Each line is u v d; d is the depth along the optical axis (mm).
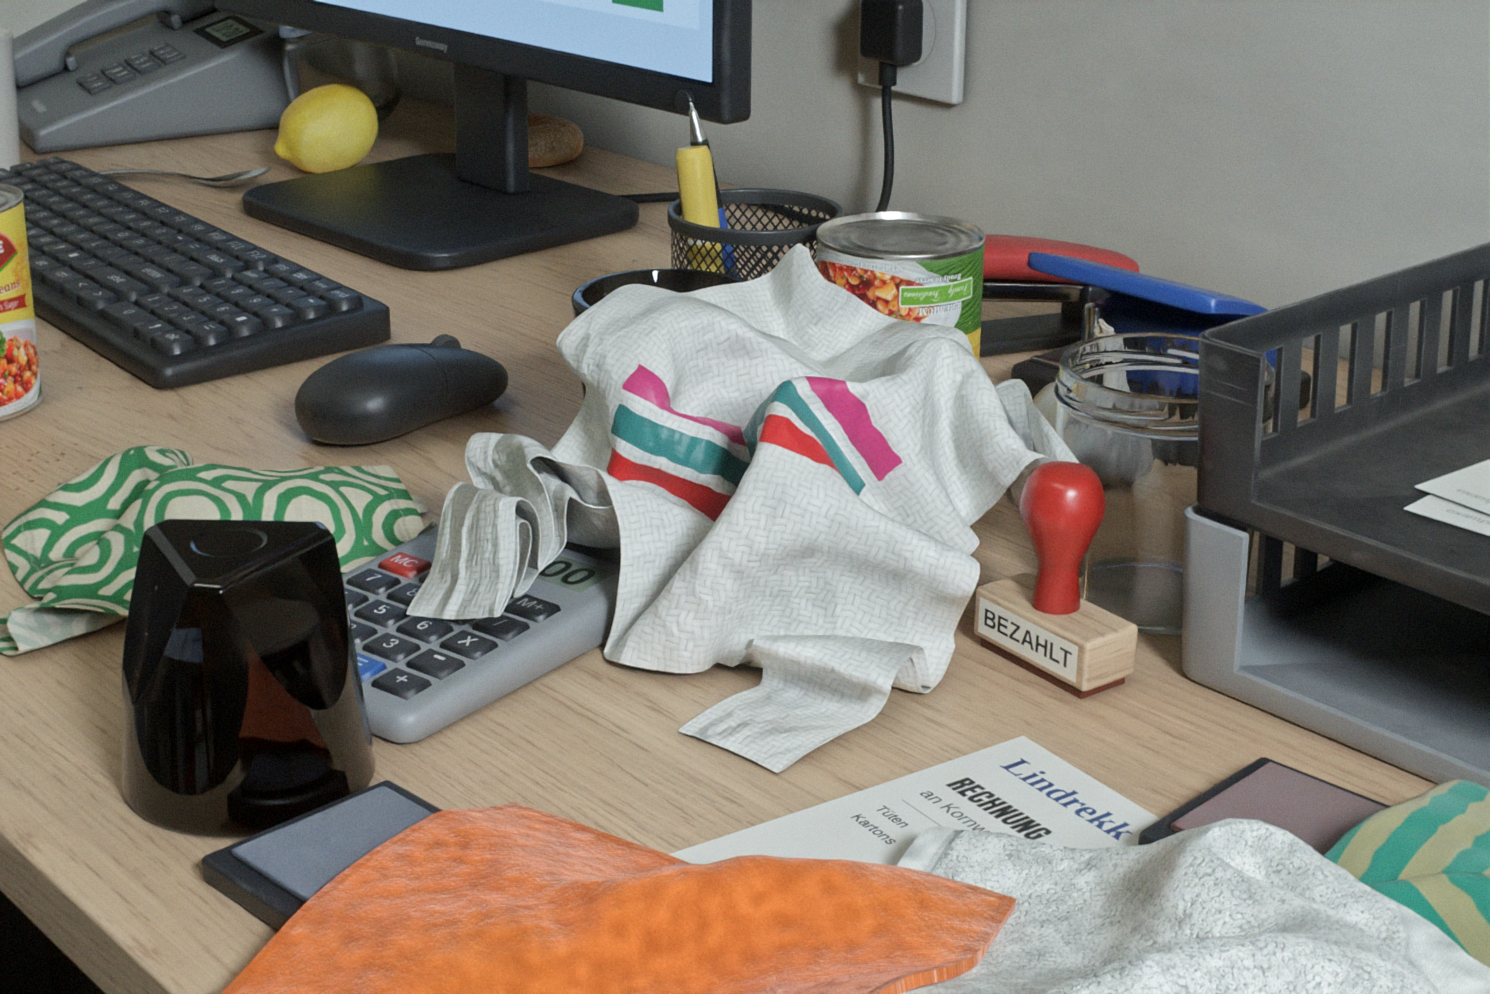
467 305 1218
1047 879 642
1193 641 784
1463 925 587
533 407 1061
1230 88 1166
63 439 1014
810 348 920
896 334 904
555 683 787
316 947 604
